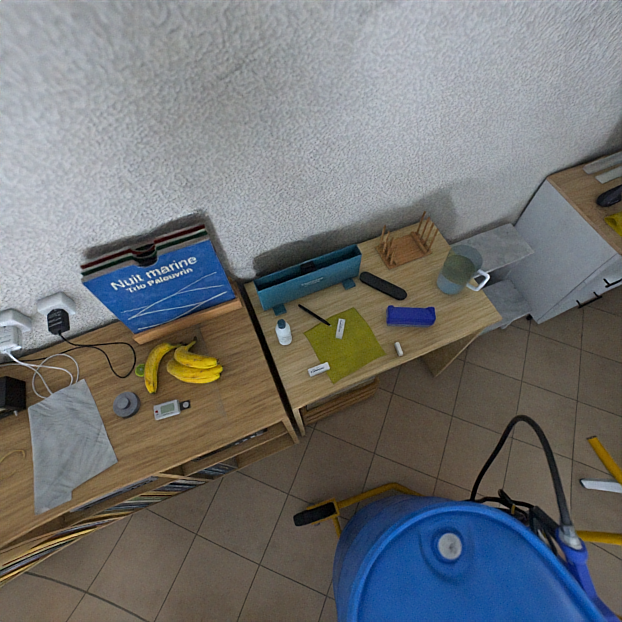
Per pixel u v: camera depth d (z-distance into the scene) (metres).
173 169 0.794
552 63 0.981
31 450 0.965
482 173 1.301
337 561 1.109
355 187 1.089
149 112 0.666
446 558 0.743
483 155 1.210
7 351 0.903
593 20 0.942
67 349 1.100
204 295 1.057
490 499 1.250
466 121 1.035
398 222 1.351
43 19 0.536
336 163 0.977
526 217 1.695
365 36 0.707
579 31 0.944
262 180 0.923
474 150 1.167
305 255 1.283
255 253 1.160
